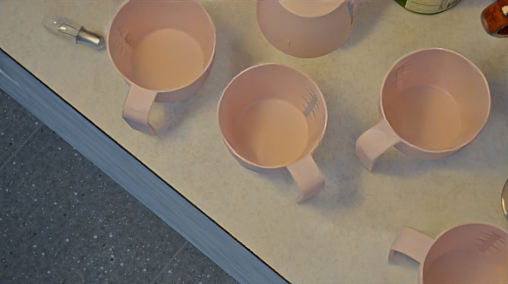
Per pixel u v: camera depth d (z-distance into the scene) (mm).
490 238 984
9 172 1954
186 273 1919
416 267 1022
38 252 1926
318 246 1026
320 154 1043
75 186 1949
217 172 1039
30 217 1938
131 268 1921
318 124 1009
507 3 960
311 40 1018
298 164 960
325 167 1040
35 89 1416
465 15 1069
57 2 1071
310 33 1006
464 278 1013
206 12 986
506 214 1025
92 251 1927
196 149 1043
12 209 1941
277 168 961
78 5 1071
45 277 1918
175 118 1049
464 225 952
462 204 1034
